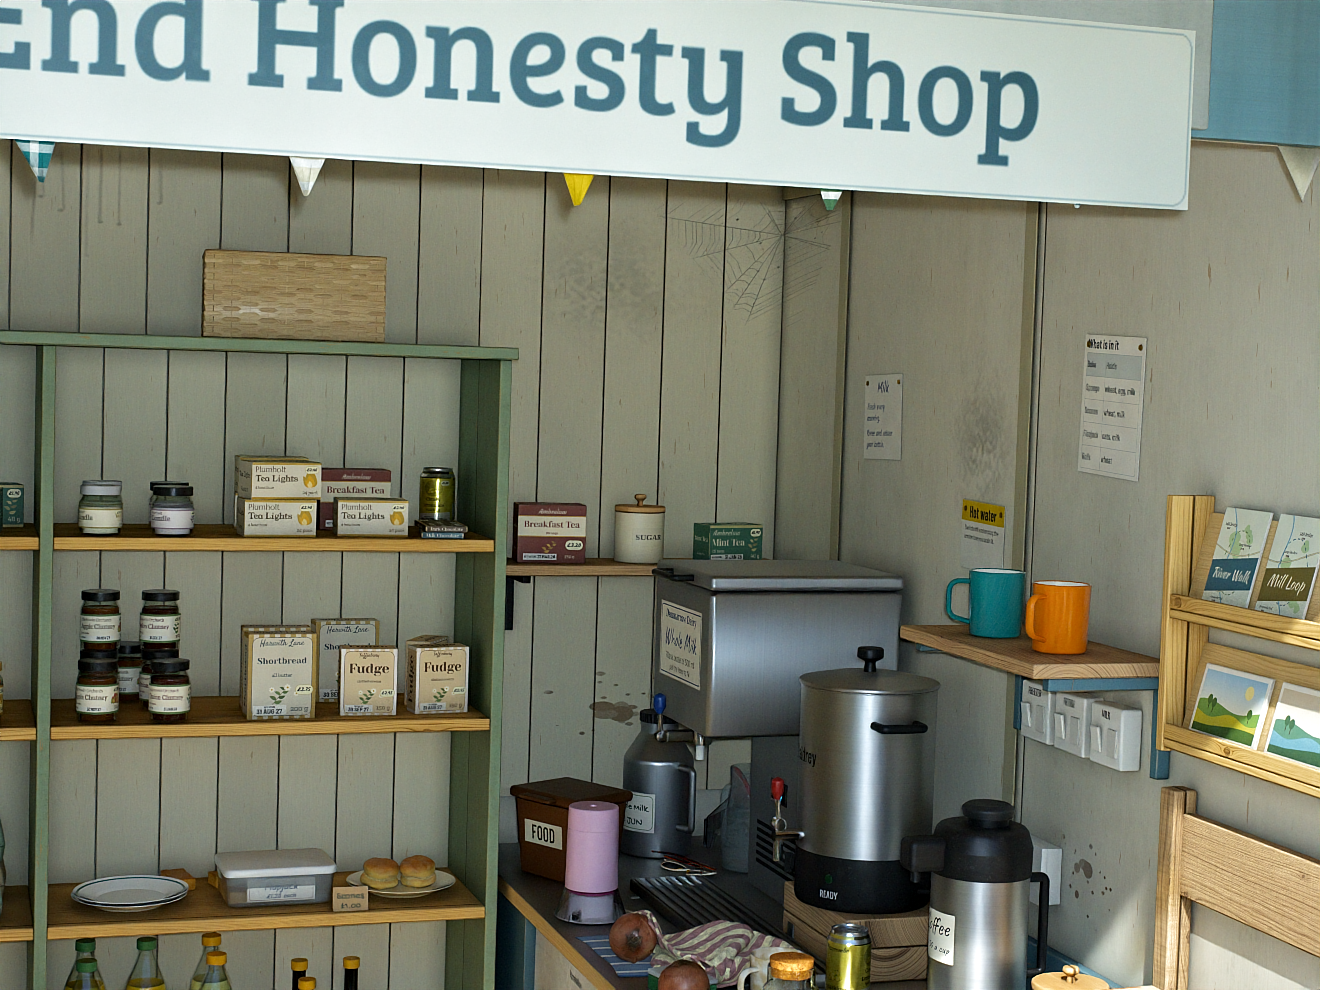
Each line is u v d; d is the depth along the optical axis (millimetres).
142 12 1760
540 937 3819
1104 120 2036
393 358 4082
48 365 3589
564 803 3879
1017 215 3370
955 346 3574
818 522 4132
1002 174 2007
